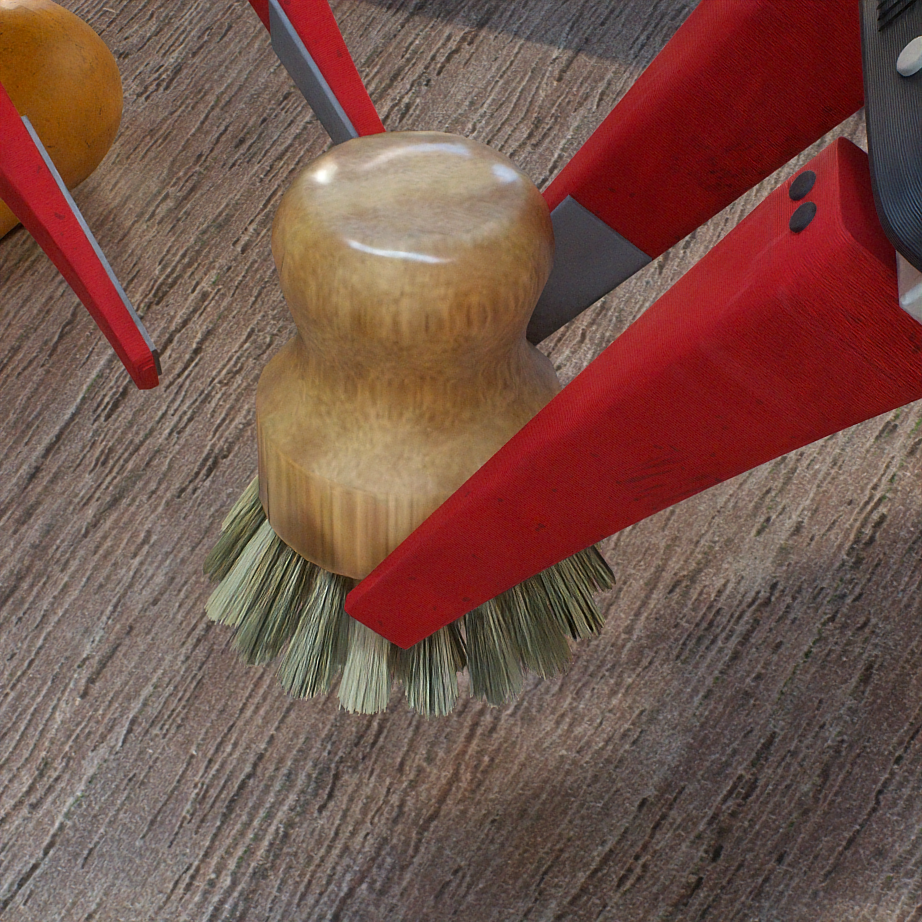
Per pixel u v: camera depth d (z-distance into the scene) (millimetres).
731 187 357
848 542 523
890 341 280
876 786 474
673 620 511
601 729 491
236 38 684
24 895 472
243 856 475
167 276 608
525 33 674
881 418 550
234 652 514
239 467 555
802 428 297
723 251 293
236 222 622
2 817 486
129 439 565
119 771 493
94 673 513
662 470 312
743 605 512
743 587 516
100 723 503
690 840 469
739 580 517
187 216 626
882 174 263
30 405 577
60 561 538
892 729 484
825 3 333
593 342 577
